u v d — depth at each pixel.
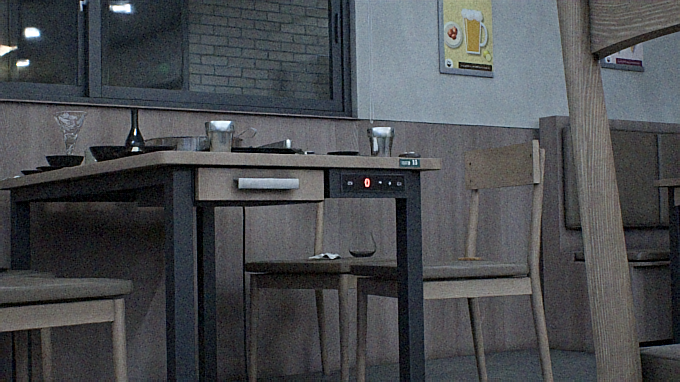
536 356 4.433
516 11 4.801
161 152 2.287
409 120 4.416
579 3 0.780
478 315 3.331
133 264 3.685
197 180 2.350
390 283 2.992
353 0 4.296
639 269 4.349
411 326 2.697
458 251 4.535
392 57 4.380
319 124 4.157
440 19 4.526
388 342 4.299
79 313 2.264
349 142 4.236
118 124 3.678
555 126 4.691
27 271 2.938
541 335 2.980
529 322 4.754
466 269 2.886
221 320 3.870
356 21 4.284
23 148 3.482
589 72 0.781
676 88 5.430
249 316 3.938
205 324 3.650
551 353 4.527
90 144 3.616
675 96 5.422
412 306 2.702
